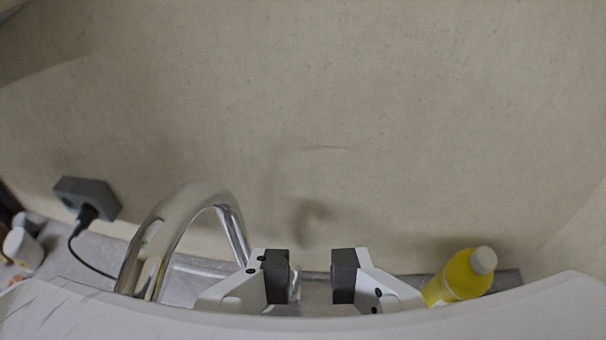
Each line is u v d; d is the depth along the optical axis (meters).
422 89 0.209
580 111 0.177
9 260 0.381
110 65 0.215
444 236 0.361
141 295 0.092
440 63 0.189
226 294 0.071
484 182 0.275
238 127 0.262
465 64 0.184
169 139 0.282
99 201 0.341
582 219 0.274
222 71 0.219
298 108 0.240
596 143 0.196
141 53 0.207
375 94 0.220
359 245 0.394
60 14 0.166
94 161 0.326
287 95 0.231
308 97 0.230
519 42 0.155
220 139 0.275
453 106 0.215
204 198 0.156
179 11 0.179
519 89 0.186
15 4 0.122
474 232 0.349
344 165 0.283
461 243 0.372
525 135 0.218
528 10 0.133
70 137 0.295
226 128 0.264
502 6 0.139
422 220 0.337
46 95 0.242
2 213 0.481
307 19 0.180
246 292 0.079
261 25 0.187
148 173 0.329
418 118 0.230
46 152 0.328
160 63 0.214
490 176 0.267
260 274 0.085
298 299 0.366
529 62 0.164
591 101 0.164
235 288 0.075
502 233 0.347
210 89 0.233
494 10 0.144
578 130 0.194
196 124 0.263
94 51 0.202
